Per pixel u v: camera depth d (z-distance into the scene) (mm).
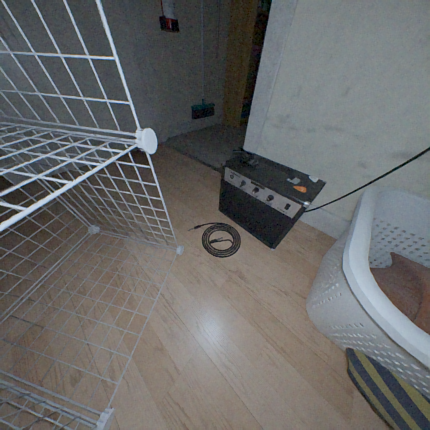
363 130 370
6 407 261
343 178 452
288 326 362
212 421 260
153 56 899
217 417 263
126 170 847
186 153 1036
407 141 333
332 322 286
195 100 1271
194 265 462
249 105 1525
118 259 465
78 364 302
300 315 379
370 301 175
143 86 858
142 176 809
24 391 258
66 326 344
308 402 280
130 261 462
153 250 493
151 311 356
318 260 493
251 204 468
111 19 644
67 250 479
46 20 539
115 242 508
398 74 296
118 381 288
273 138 528
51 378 287
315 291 358
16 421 252
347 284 238
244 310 382
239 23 1081
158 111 1028
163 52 926
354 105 357
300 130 460
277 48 385
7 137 603
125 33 696
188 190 737
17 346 316
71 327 343
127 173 824
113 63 720
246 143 597
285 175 412
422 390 215
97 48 659
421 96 292
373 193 325
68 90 658
